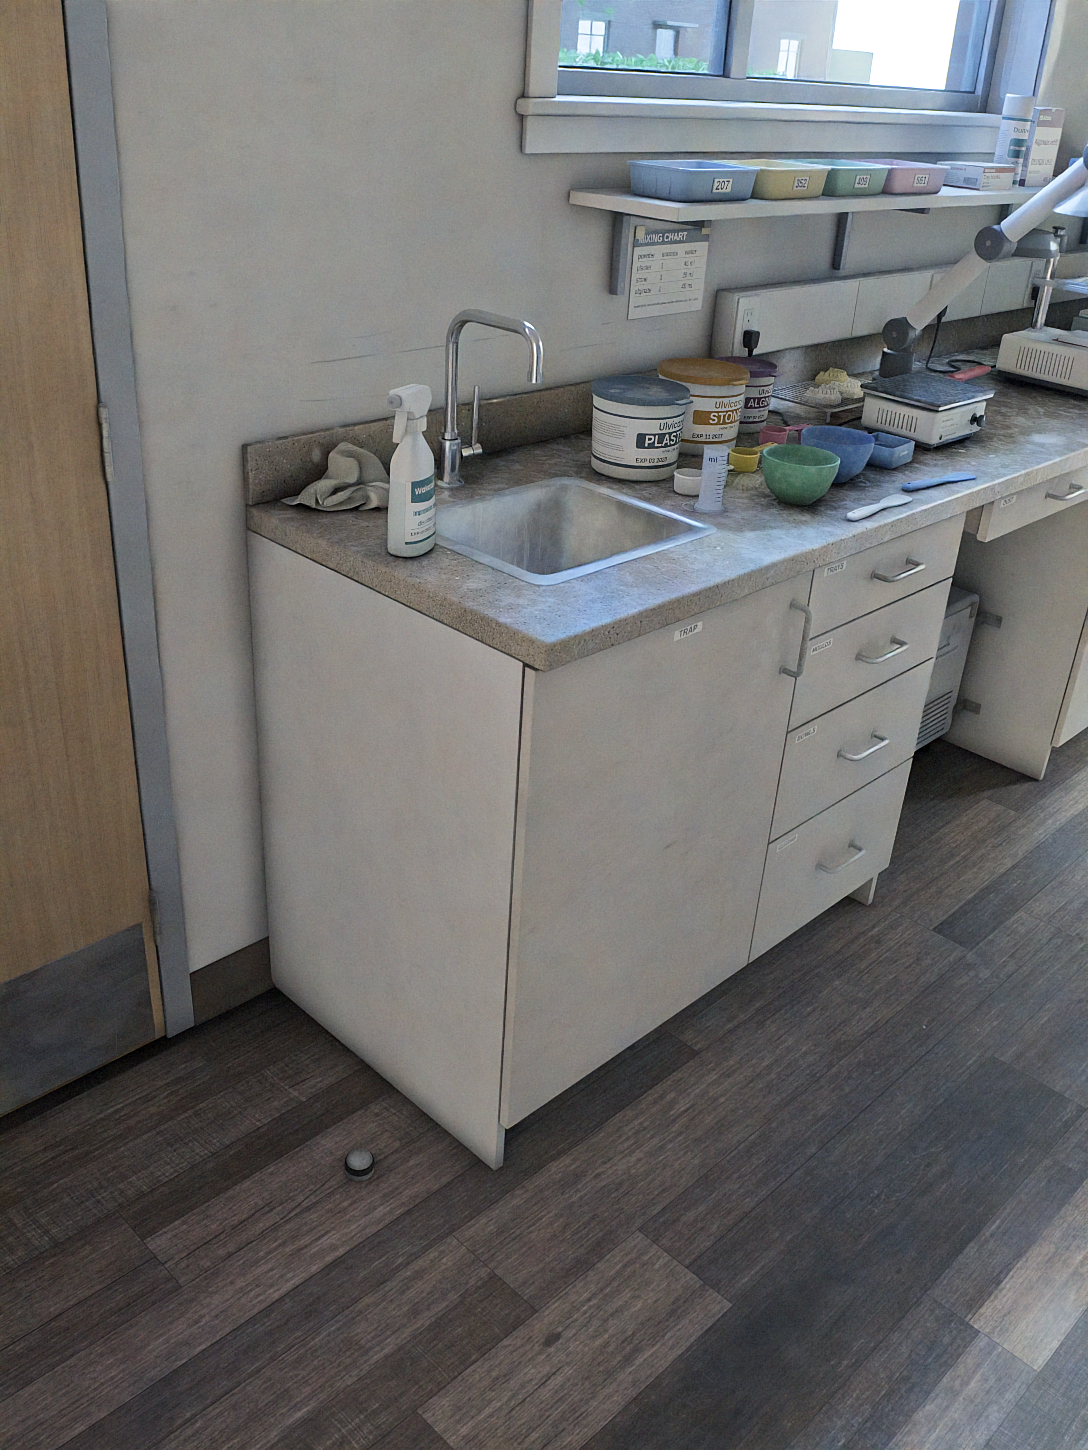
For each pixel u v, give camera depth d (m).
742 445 2.343
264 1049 2.183
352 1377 1.653
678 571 1.756
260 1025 2.235
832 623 2.047
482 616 1.591
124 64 1.535
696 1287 1.808
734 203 2.089
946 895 2.708
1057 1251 1.894
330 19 1.705
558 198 2.121
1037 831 2.958
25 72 1.447
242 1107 2.062
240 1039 2.201
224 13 1.599
